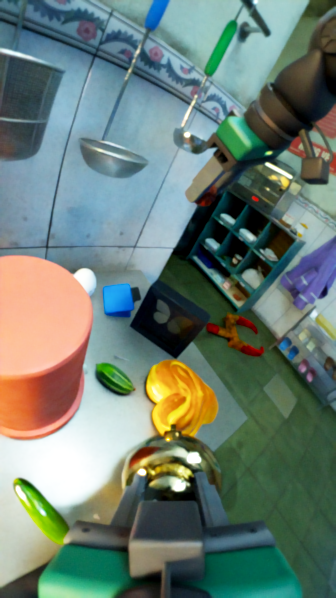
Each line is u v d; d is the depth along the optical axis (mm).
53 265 232
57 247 485
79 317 196
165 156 450
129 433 305
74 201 423
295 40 1296
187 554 52
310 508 818
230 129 187
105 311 471
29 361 145
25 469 206
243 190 1896
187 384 362
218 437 350
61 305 197
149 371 387
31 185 348
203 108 389
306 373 1687
